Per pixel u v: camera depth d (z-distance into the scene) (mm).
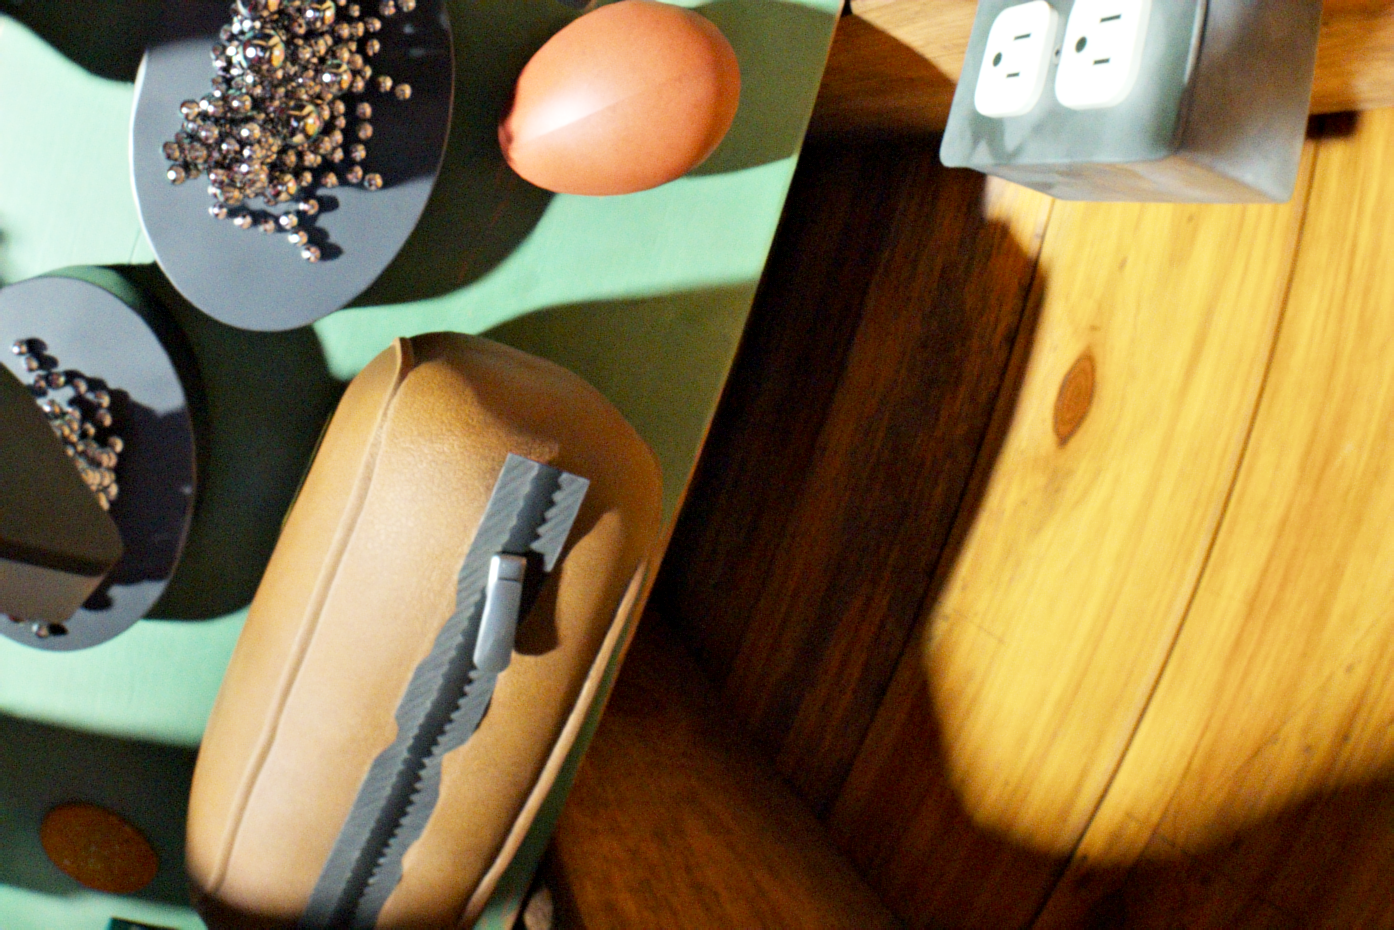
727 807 396
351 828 203
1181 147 207
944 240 550
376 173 307
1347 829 170
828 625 486
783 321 709
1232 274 336
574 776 327
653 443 354
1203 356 333
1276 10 220
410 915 202
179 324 321
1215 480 300
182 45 302
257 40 263
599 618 232
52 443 62
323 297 302
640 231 364
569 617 226
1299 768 200
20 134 316
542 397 256
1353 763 184
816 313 666
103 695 289
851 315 619
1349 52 259
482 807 213
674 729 479
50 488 56
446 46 322
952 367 492
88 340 282
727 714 516
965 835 312
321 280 303
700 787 413
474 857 212
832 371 612
